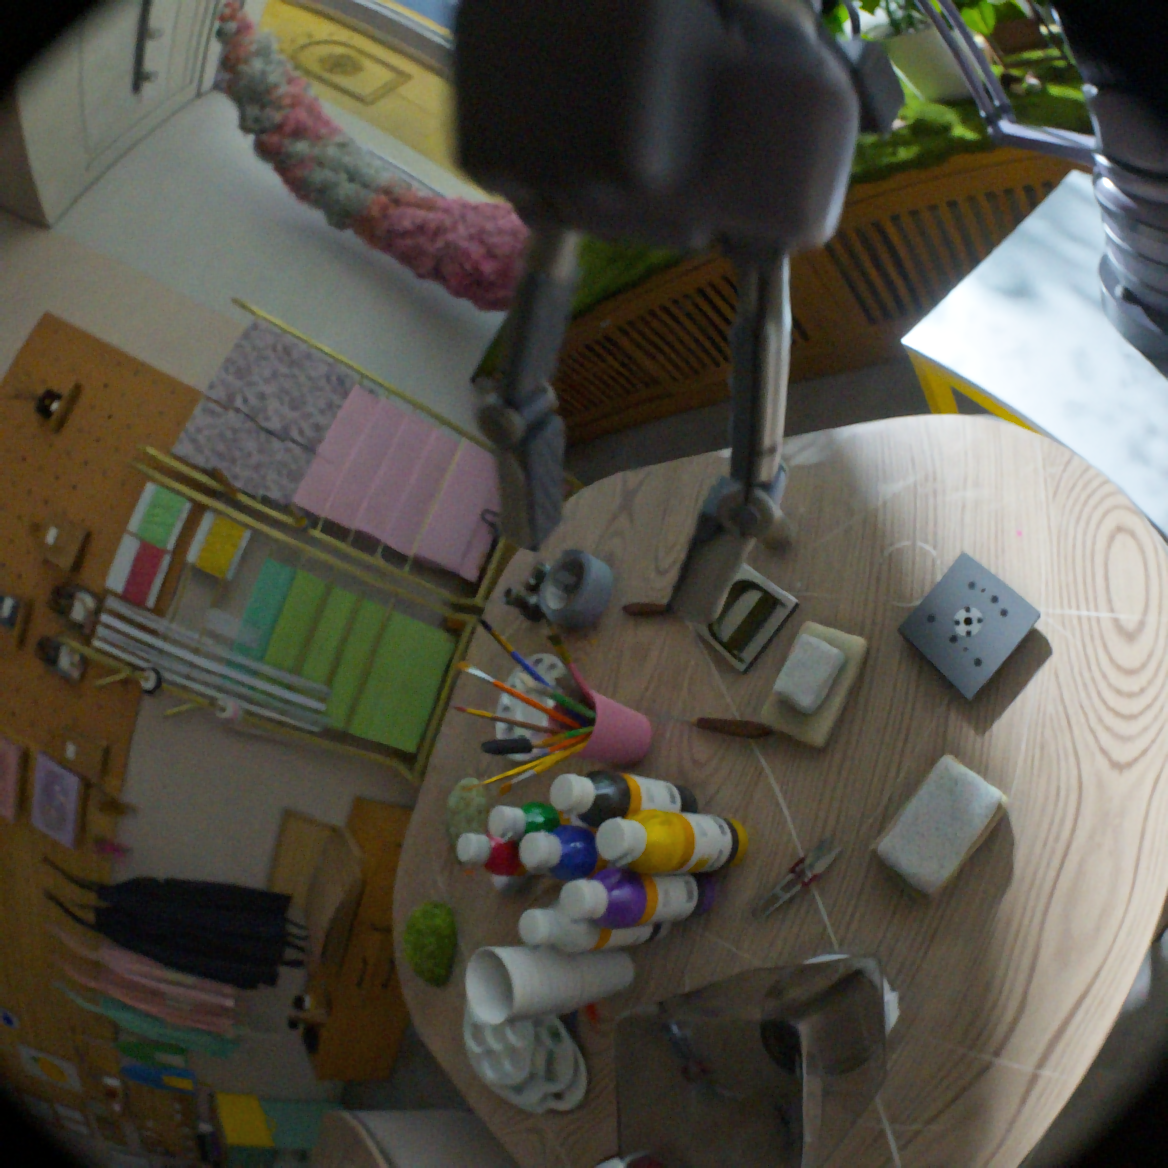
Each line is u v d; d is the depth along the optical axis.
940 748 0.310
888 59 0.051
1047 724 0.246
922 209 0.742
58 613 1.161
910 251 0.949
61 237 0.932
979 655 0.299
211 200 1.382
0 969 0.652
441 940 0.617
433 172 2.057
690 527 0.632
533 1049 0.414
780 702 0.421
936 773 0.277
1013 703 0.275
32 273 0.887
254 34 0.678
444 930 0.627
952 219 0.717
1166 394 0.213
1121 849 0.158
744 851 0.396
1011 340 0.388
